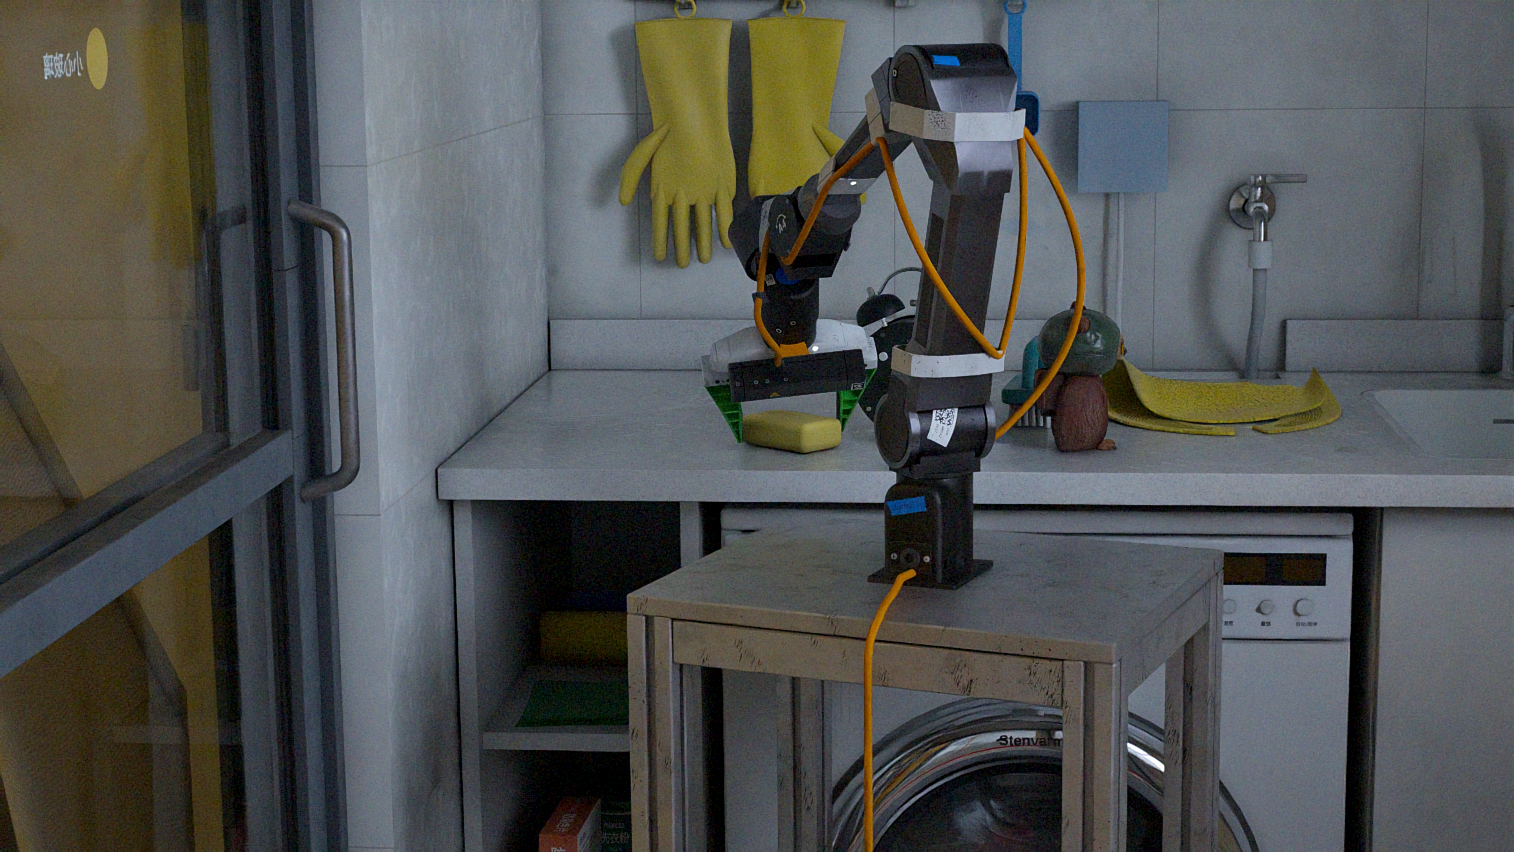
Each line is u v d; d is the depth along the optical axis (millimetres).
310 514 2084
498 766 2521
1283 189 2810
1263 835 2368
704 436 2467
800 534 2194
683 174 2825
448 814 2384
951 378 1990
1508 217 2792
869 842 1884
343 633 2135
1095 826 1847
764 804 2411
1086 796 1854
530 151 2794
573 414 2604
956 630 1869
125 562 1641
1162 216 2829
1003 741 2328
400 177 2180
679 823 2009
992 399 2665
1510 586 2281
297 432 2044
